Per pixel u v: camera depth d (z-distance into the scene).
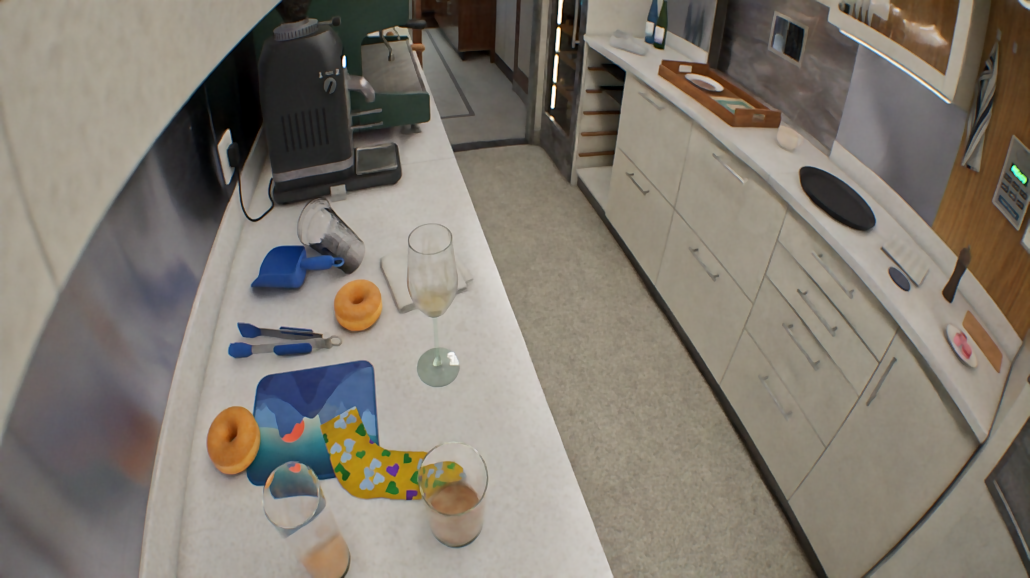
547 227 2.725
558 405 1.815
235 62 0.937
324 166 1.025
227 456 0.512
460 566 0.491
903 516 0.817
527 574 0.488
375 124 1.049
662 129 1.970
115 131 0.074
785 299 1.355
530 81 3.341
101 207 0.069
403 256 0.890
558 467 0.596
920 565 0.665
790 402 1.349
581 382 1.904
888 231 1.171
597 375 1.934
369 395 0.660
